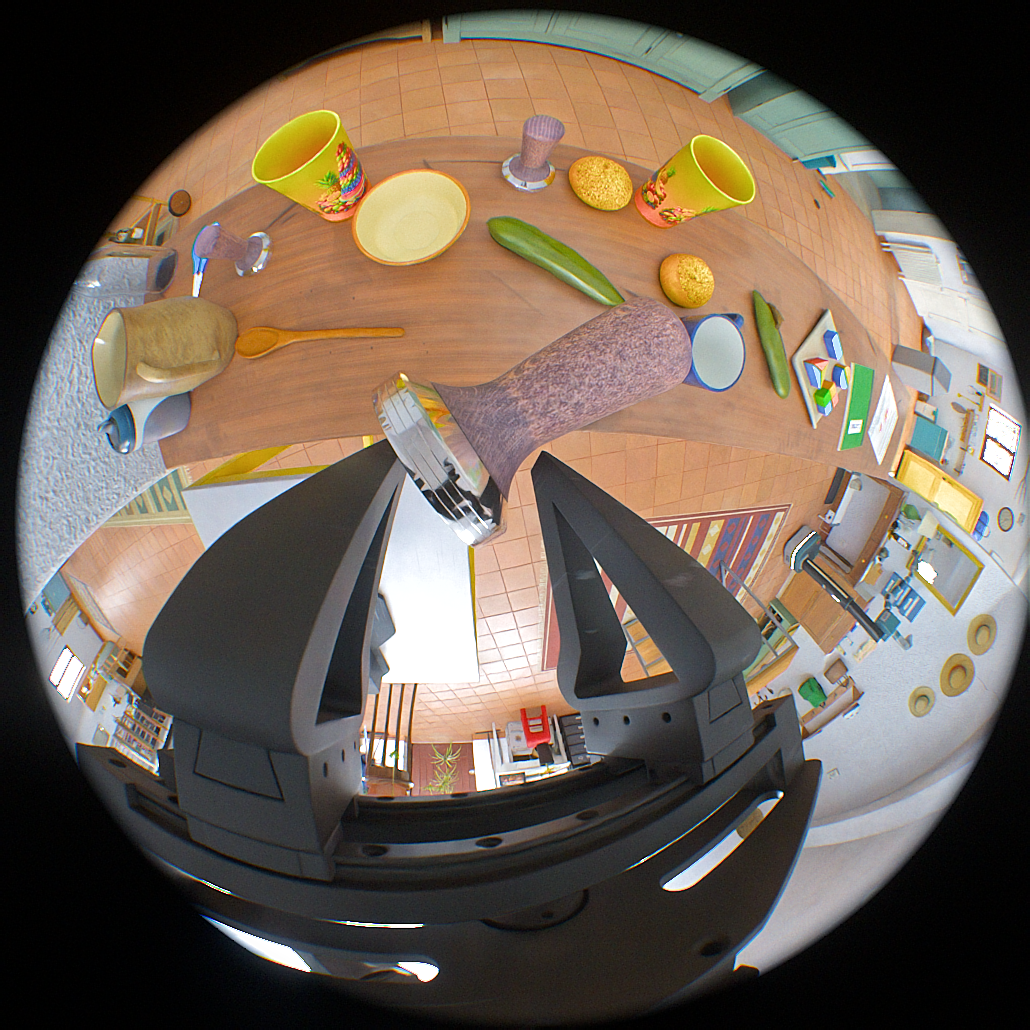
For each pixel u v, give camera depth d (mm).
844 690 1630
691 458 1525
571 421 79
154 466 204
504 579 1760
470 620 450
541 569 1766
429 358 268
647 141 520
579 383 72
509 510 1513
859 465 484
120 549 953
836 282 882
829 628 1913
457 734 3131
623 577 56
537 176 159
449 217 180
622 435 1390
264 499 284
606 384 73
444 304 241
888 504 1258
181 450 228
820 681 2015
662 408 338
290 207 125
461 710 2703
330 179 89
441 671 522
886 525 1285
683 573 52
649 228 211
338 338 234
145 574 1167
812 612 2178
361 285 210
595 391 74
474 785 2792
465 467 60
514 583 1791
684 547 1898
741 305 266
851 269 776
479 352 275
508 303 251
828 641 1894
